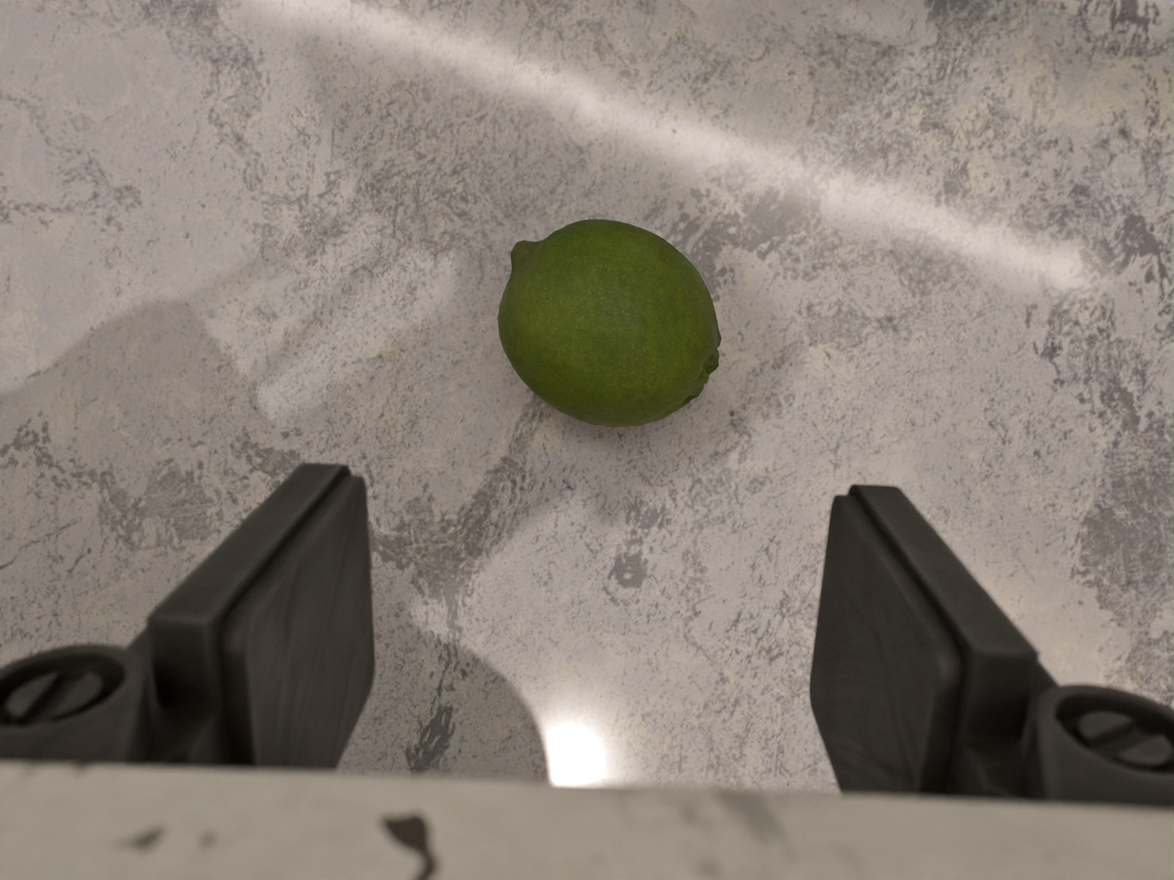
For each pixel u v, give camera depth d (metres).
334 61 0.306
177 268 0.316
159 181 0.312
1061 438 0.312
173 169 0.312
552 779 0.332
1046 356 0.309
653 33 0.302
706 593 0.322
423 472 0.321
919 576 0.083
